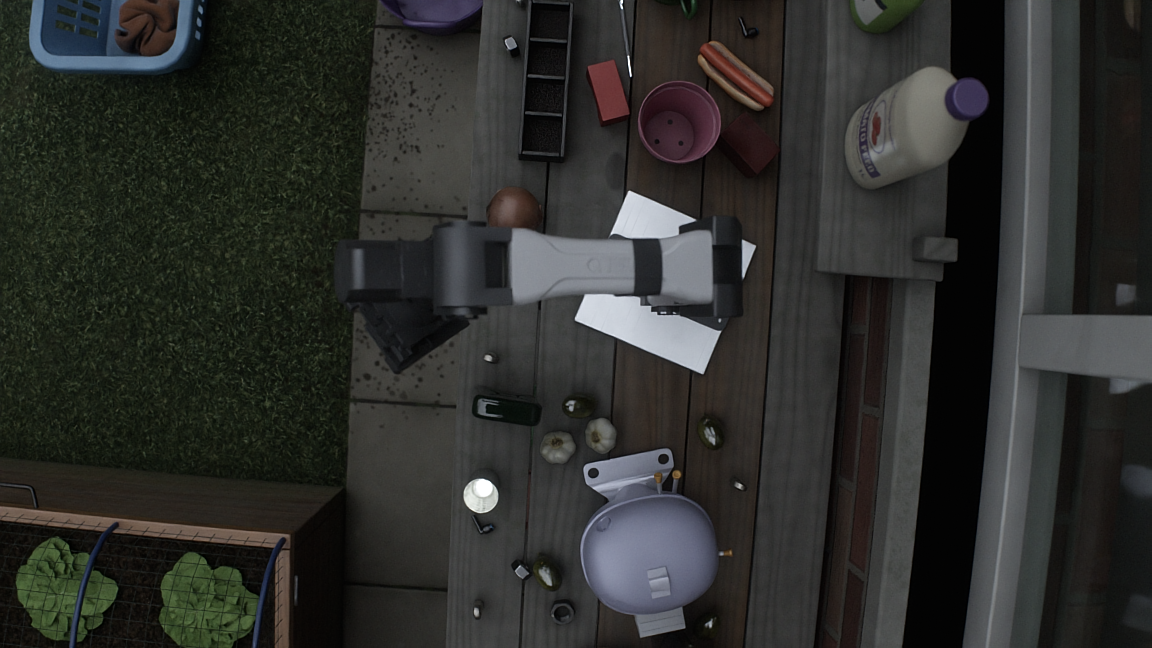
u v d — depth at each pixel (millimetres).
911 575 1013
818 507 1280
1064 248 950
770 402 1273
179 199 2056
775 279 1268
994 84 1002
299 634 1692
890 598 1013
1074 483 1020
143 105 2045
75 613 1434
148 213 2053
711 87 1257
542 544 1264
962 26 998
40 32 1788
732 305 784
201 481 2008
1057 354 868
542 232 1252
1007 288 981
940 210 944
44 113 2034
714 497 1273
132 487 1877
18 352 2047
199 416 2072
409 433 2096
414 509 2101
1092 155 1010
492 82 1243
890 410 1032
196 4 1822
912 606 1014
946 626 1017
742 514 1276
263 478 2083
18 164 2034
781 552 1280
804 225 1268
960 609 1017
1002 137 1004
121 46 1994
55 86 2033
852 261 941
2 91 2026
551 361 1257
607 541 1114
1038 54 943
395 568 2103
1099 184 1011
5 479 1819
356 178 2075
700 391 1268
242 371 2074
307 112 2065
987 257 1007
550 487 1262
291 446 2085
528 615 1265
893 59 937
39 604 1621
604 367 1261
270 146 2063
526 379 1256
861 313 1245
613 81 1210
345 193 2074
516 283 746
